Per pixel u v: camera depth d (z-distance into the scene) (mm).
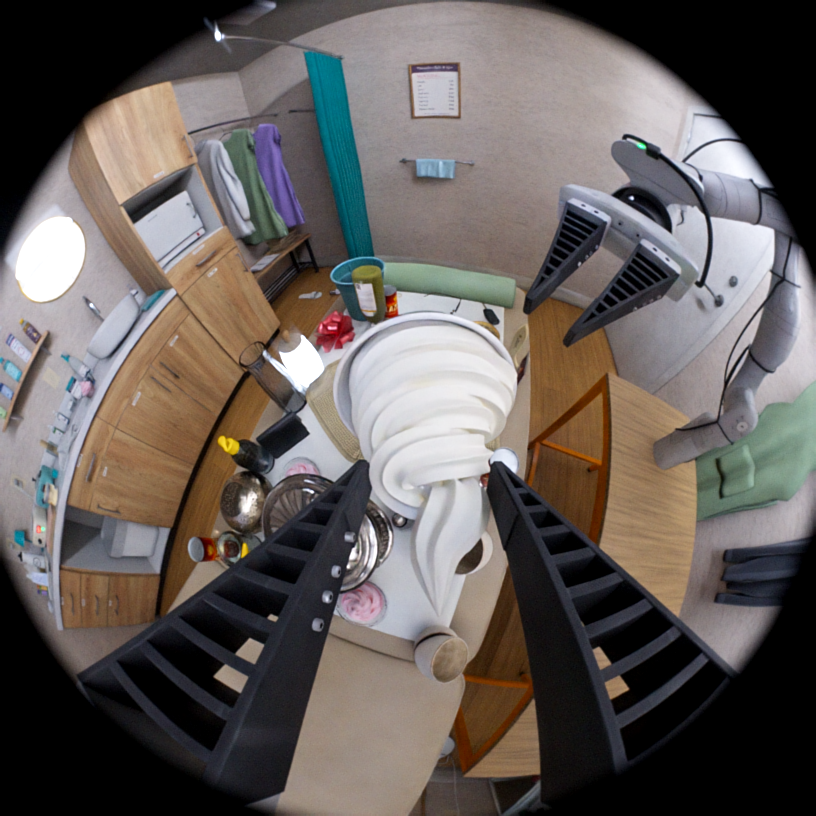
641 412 463
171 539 923
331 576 52
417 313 108
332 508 67
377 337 125
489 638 700
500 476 83
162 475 862
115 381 542
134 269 604
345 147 950
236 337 1257
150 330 680
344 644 300
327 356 641
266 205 1143
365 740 124
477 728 384
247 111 601
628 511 352
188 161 399
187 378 981
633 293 91
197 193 616
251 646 249
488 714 436
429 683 239
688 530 271
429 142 942
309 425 540
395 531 417
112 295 578
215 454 1245
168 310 748
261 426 550
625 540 322
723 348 361
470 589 349
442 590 65
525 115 559
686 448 287
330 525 59
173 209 565
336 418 541
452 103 628
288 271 2106
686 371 627
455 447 93
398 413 100
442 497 86
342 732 134
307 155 1109
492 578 355
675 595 195
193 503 1081
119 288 610
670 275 79
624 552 309
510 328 650
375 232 1757
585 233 106
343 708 183
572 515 939
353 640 308
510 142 780
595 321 98
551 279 113
